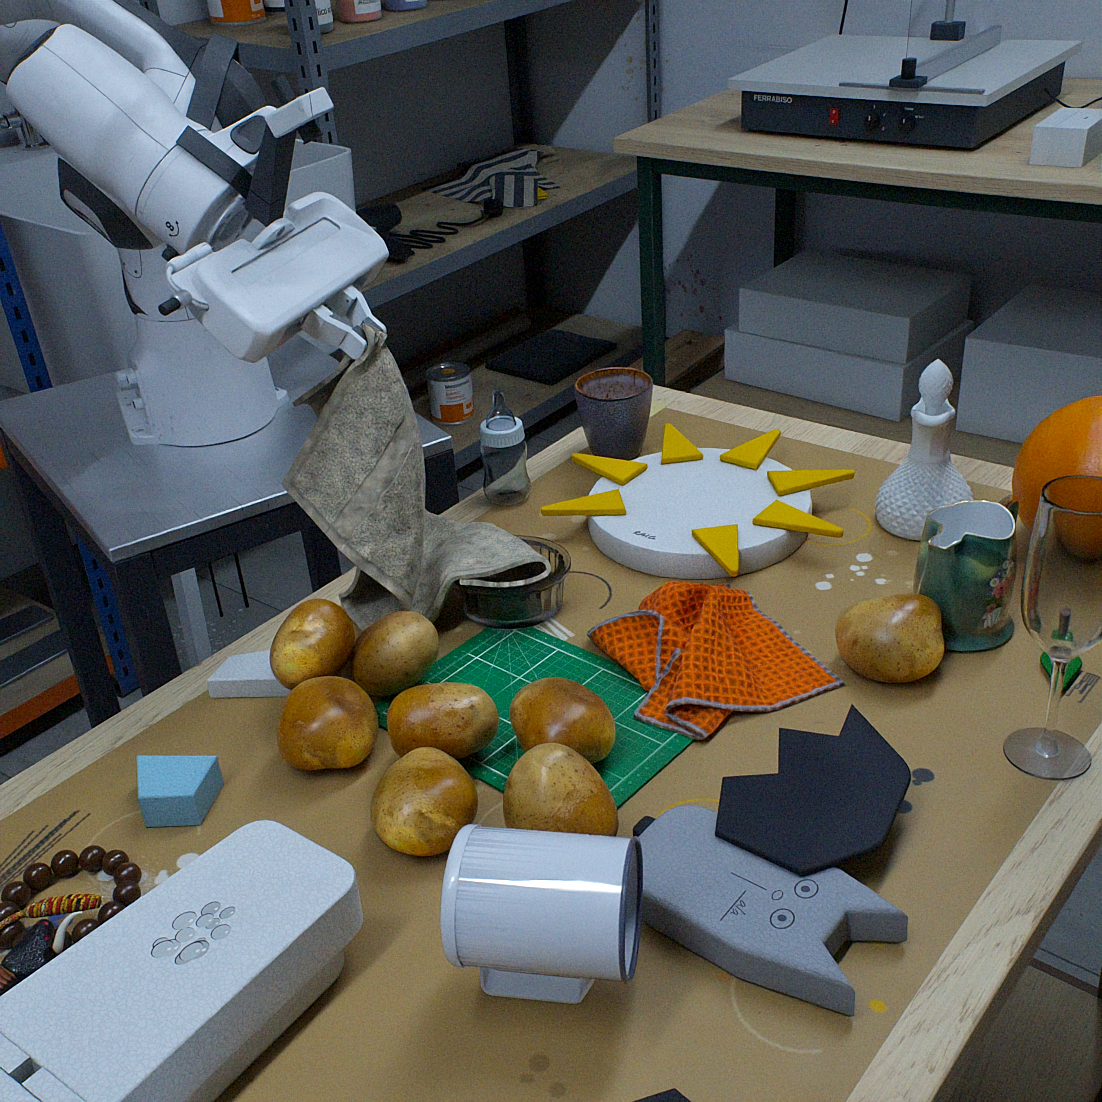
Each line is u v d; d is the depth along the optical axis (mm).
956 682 1073
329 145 2408
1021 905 872
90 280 2069
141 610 1360
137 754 1067
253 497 1390
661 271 2793
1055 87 2554
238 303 968
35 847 984
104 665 1829
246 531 1392
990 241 2963
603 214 3581
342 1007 836
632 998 825
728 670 1059
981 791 963
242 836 871
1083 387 2550
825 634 1141
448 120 3378
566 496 1387
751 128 2583
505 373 3422
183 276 975
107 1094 714
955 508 1124
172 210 1009
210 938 798
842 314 2789
